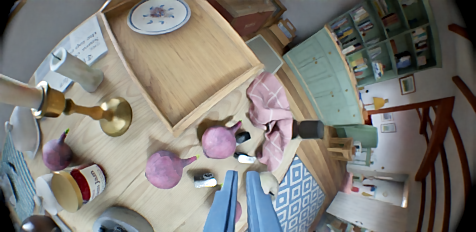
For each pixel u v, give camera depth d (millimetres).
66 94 98
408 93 537
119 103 161
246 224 1005
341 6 731
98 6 201
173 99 216
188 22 245
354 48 809
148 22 192
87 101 132
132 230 107
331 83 1264
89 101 134
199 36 255
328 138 1978
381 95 949
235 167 265
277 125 314
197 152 232
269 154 268
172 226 177
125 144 168
